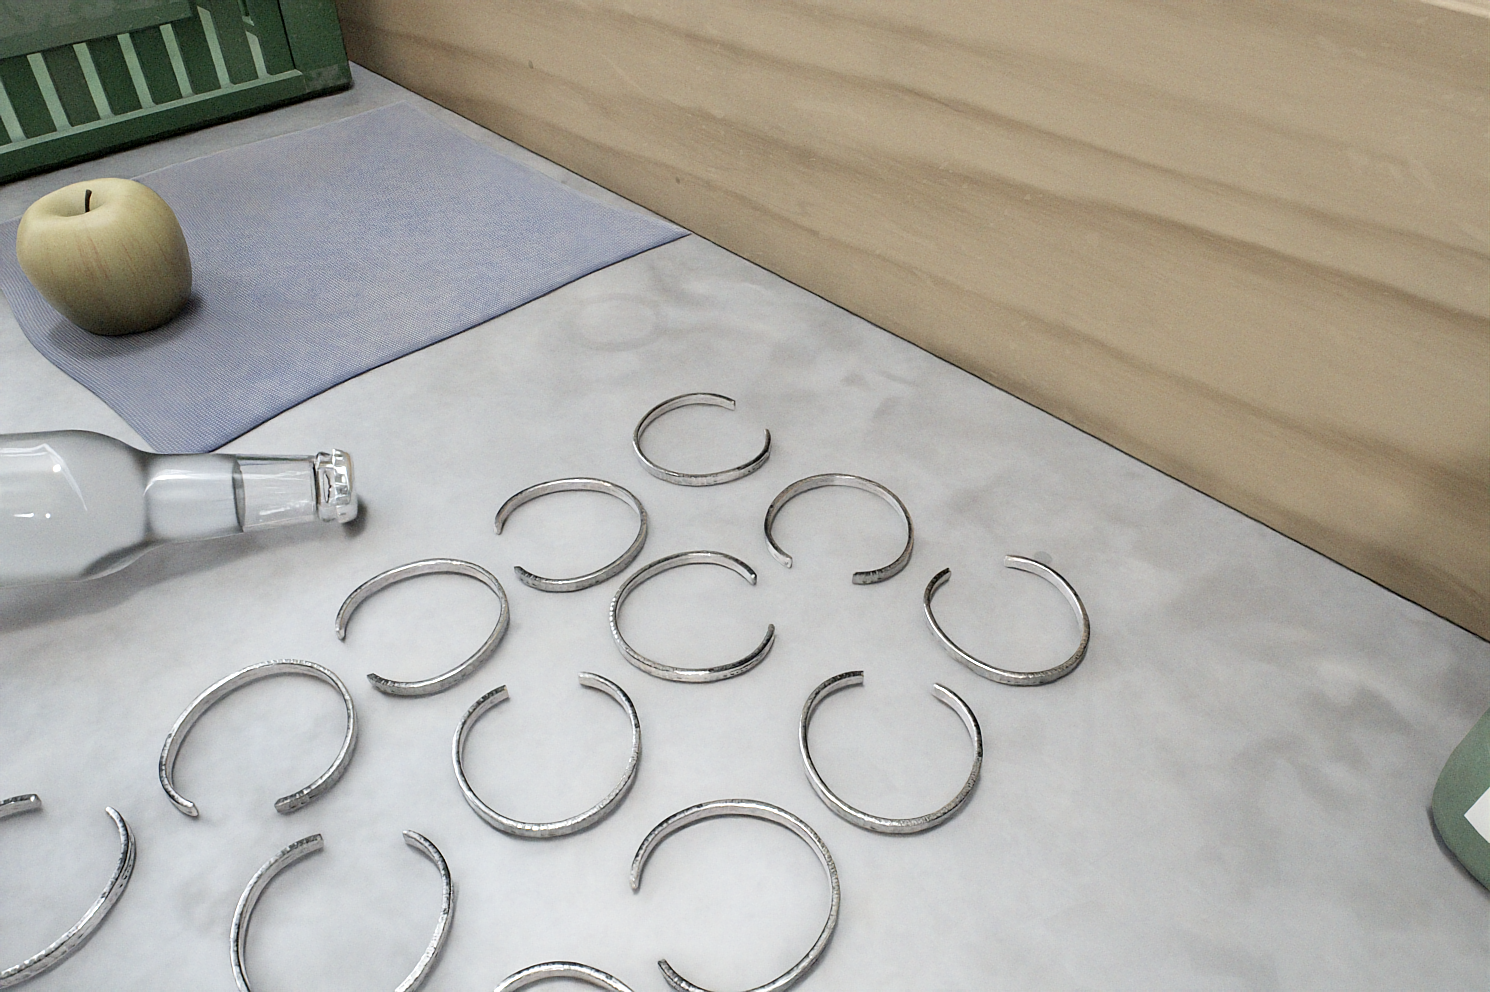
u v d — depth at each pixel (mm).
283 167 647
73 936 265
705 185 561
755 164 525
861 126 463
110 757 314
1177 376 406
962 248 454
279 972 266
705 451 437
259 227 584
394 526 397
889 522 406
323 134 687
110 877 284
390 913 279
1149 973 271
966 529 403
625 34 551
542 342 499
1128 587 381
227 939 272
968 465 434
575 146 634
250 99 705
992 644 358
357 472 422
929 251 469
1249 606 375
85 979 262
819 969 270
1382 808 310
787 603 371
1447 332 326
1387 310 336
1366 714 337
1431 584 368
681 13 512
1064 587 375
